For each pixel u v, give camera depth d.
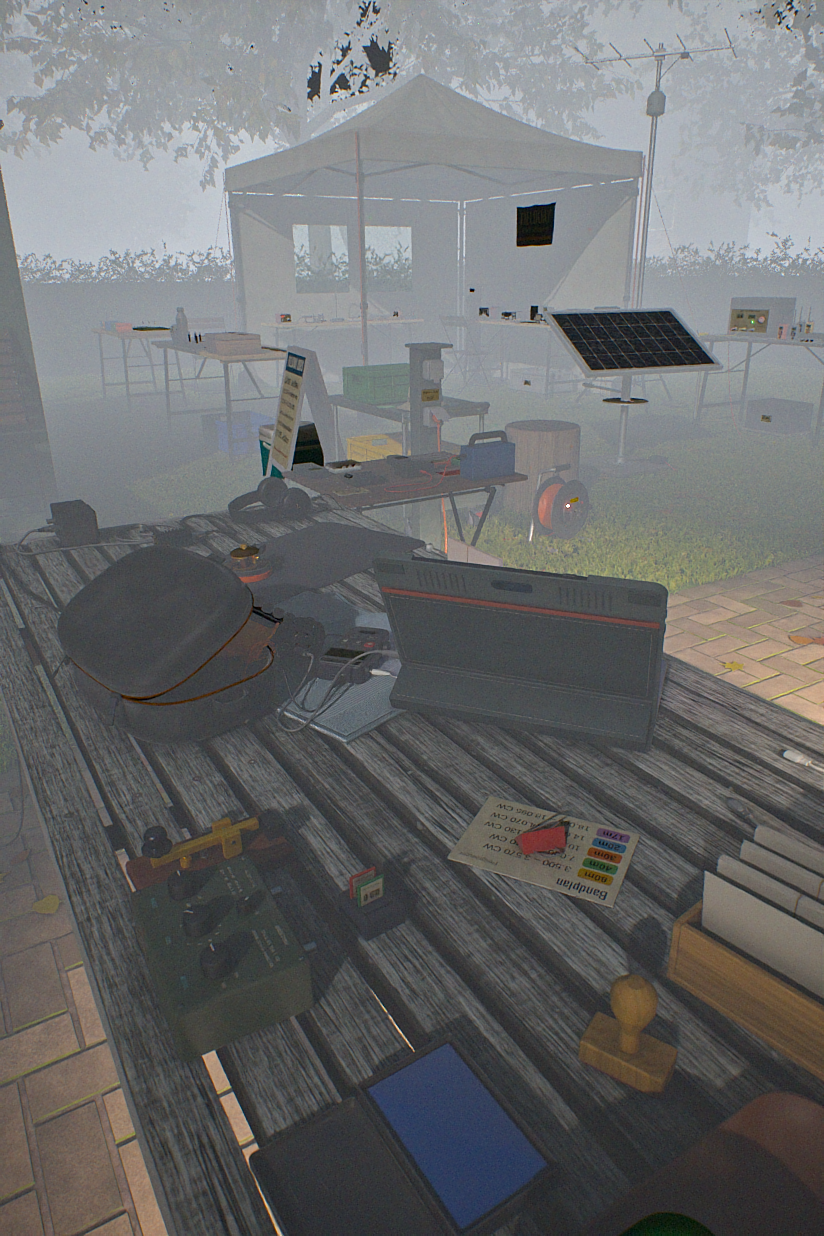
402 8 13.845
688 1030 0.572
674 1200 0.458
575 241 8.979
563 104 20.809
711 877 0.578
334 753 0.912
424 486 2.316
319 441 5.486
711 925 0.597
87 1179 1.248
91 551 1.591
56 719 0.985
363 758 0.899
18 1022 1.511
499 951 0.641
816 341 6.223
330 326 10.115
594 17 39.690
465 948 0.644
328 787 0.849
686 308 12.780
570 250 9.069
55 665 1.123
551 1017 0.584
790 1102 0.502
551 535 4.177
